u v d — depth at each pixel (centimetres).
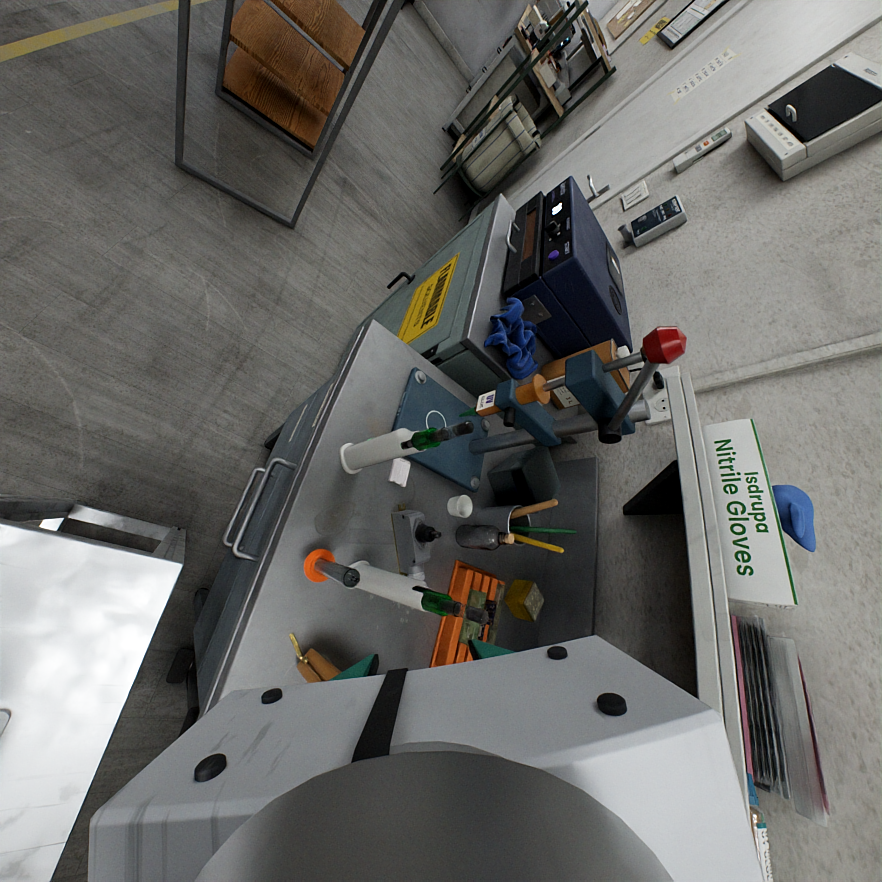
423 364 53.4
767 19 90.6
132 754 71.0
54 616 27.2
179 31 71.1
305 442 47.4
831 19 71.4
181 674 79.1
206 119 116.2
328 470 38.7
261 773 5.4
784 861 29.1
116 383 85.3
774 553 27.2
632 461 66.2
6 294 71.4
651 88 129.1
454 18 276.3
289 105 139.0
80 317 81.6
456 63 306.7
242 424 108.2
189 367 99.6
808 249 55.0
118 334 87.4
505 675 8.1
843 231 51.4
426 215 207.2
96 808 64.3
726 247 69.2
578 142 159.5
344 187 161.7
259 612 30.3
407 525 40.5
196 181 110.0
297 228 137.4
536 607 54.0
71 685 26.9
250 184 125.1
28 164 77.4
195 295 104.2
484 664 9.0
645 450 65.0
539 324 67.7
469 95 226.5
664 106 114.8
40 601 26.8
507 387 38.1
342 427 41.1
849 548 36.5
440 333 63.6
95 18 93.4
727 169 78.1
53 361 76.2
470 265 69.2
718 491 32.8
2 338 69.9
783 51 79.7
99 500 78.2
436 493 49.8
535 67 168.3
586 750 5.1
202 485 96.3
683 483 34.9
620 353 55.9
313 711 7.5
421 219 202.3
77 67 88.2
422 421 48.9
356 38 121.5
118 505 80.8
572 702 6.4
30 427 71.2
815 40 72.7
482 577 49.5
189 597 87.7
